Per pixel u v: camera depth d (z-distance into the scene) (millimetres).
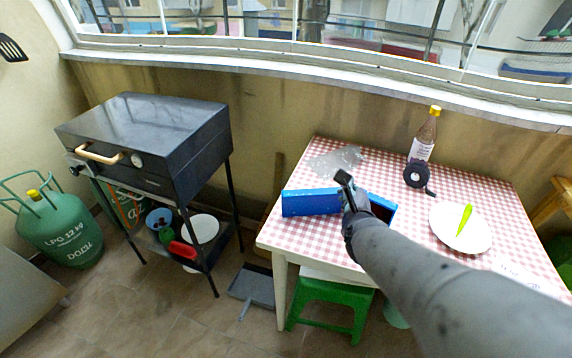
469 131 838
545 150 781
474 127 823
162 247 1204
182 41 1071
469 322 125
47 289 1027
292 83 960
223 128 948
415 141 822
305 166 890
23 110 1130
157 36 1090
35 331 1099
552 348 94
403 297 204
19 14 1064
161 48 1120
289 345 1125
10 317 936
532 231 691
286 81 963
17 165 1156
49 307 1052
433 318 151
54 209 1113
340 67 938
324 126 1032
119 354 1043
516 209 759
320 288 913
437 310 151
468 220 713
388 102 884
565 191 746
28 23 1090
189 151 784
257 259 1469
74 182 1446
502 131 795
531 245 653
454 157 919
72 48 1257
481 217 704
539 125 719
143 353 1054
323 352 1103
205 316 1209
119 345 1070
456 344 126
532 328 103
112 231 1559
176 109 896
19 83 1099
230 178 1133
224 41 1016
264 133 1150
